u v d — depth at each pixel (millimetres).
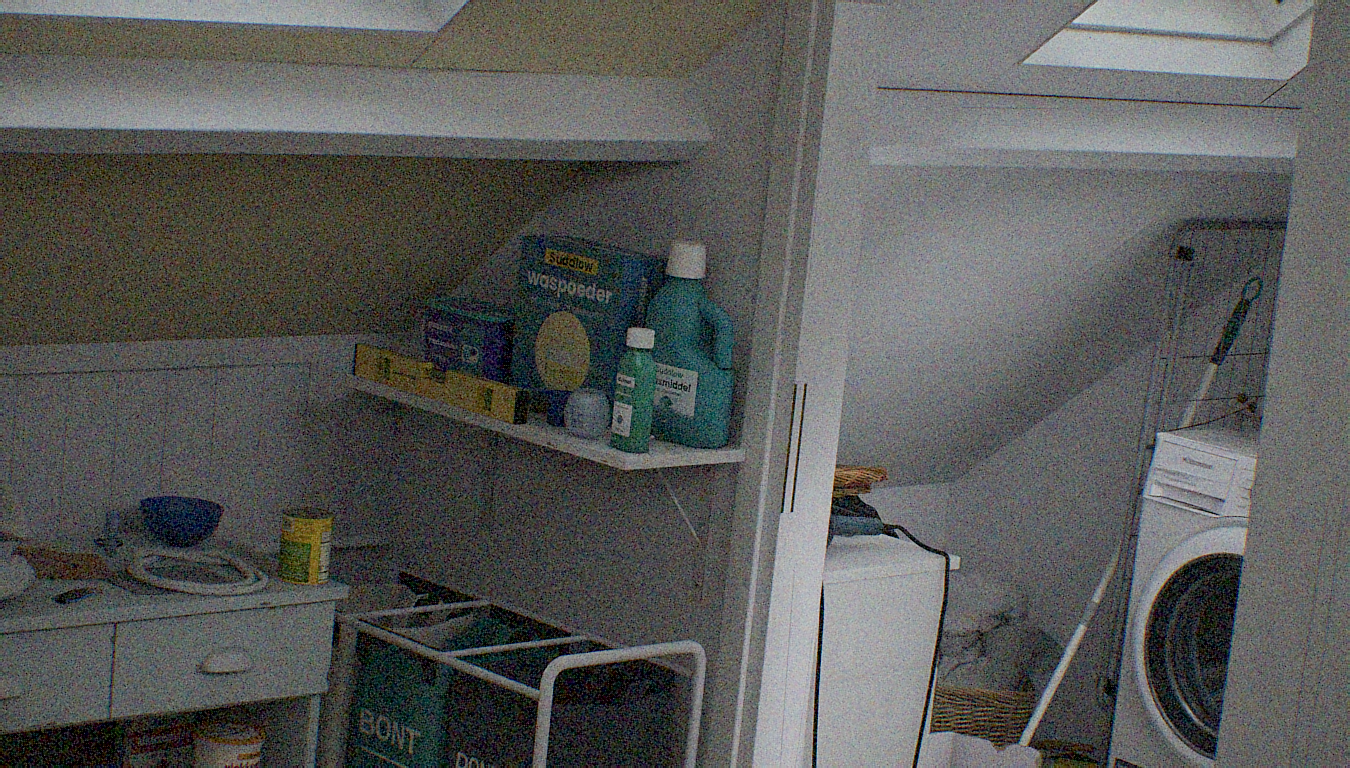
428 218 4769
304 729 4649
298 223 4613
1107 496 6847
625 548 4791
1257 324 6540
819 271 4511
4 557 4250
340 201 4598
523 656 4807
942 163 5036
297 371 5022
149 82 3970
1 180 4142
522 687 4470
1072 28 5211
